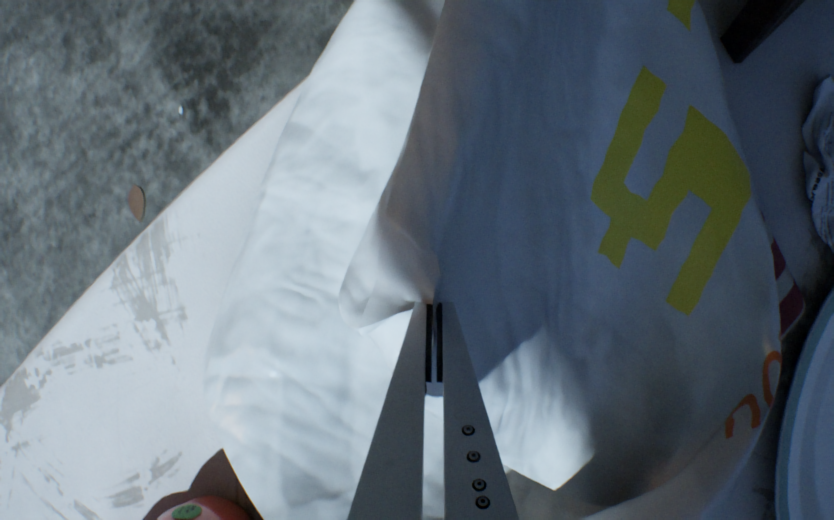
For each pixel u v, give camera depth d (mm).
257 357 297
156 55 1081
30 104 1070
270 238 311
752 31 339
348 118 322
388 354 228
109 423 370
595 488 299
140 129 1085
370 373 302
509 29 221
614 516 251
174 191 1092
